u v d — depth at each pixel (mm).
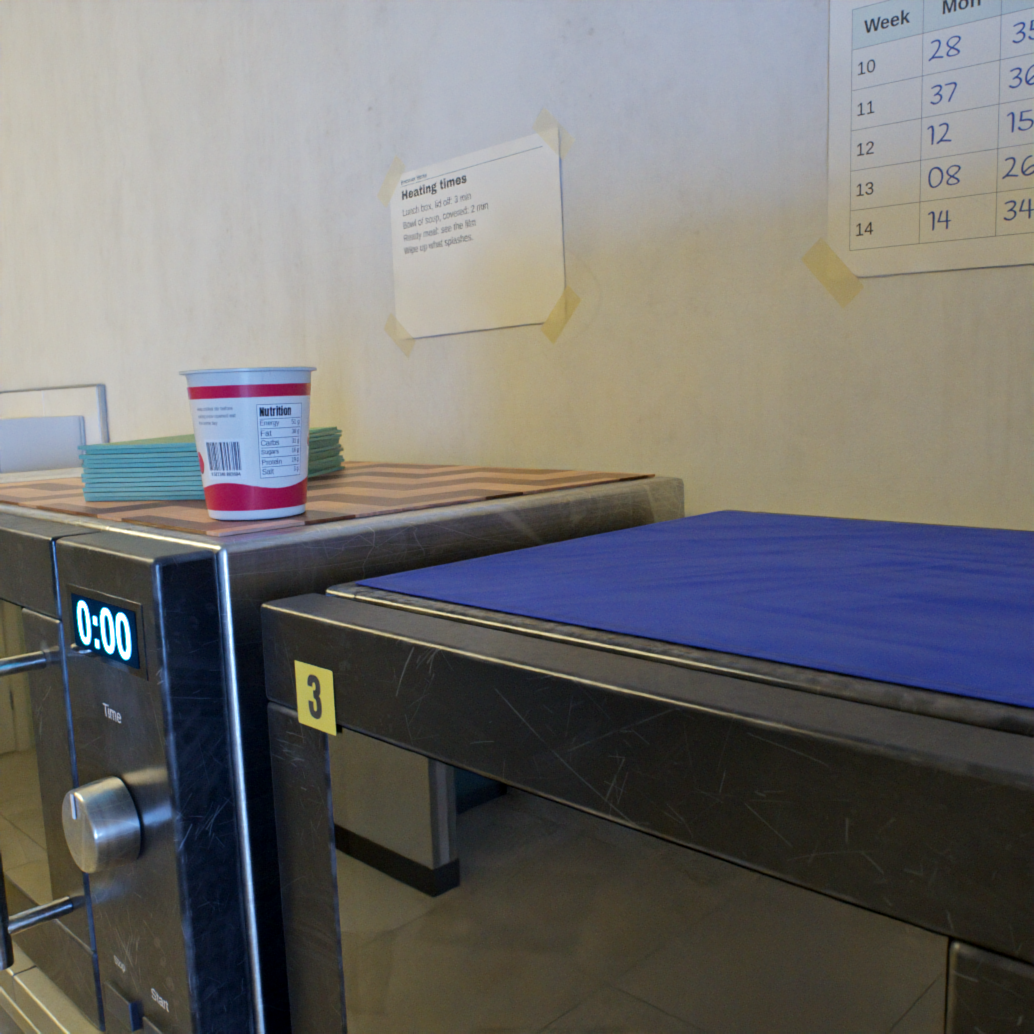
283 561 465
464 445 892
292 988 441
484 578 445
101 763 486
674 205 710
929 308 593
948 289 584
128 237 1299
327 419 1032
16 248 1574
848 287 627
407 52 886
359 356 983
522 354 830
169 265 1230
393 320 941
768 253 663
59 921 563
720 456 707
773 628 337
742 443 694
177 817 436
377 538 504
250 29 1053
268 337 1092
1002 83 548
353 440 1005
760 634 330
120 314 1339
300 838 420
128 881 480
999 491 577
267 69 1039
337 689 388
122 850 456
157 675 430
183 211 1192
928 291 592
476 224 848
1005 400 569
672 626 345
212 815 448
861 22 600
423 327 909
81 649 485
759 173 661
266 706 464
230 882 457
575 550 514
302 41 991
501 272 834
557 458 816
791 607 368
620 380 762
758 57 651
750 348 681
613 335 761
